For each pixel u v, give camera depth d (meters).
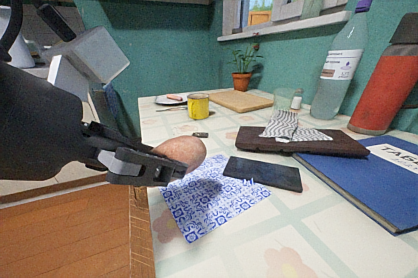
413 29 0.369
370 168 0.330
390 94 0.426
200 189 0.314
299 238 0.228
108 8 1.293
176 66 1.655
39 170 0.109
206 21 1.559
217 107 0.763
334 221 0.249
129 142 0.153
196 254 0.214
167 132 0.541
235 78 1.000
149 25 1.426
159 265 0.204
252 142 0.405
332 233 0.234
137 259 0.496
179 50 1.596
